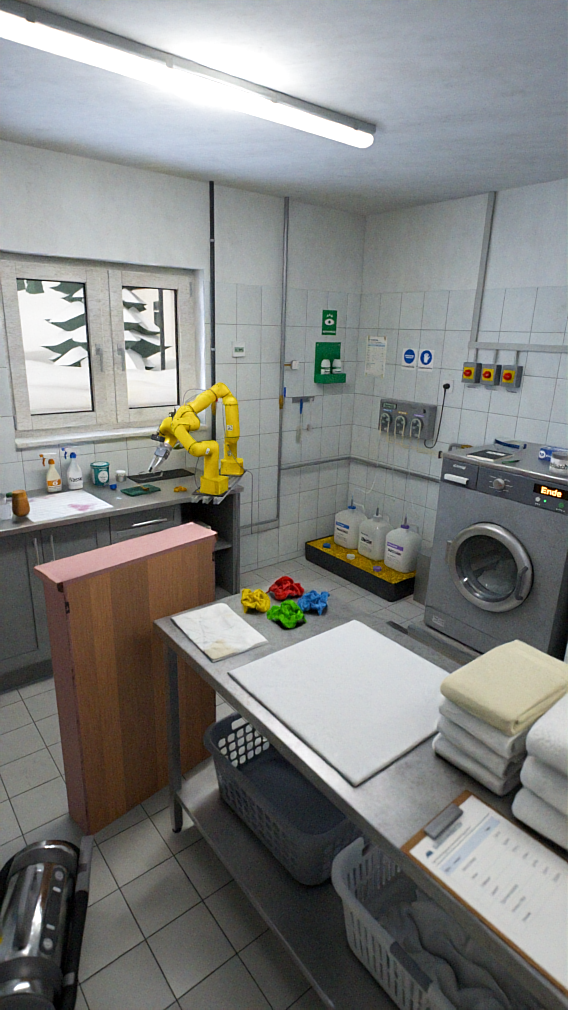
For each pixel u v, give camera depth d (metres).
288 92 2.011
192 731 2.312
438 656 1.658
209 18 1.543
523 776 1.061
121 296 3.270
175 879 1.888
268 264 3.707
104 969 1.619
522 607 2.737
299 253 3.838
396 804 1.135
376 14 1.501
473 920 0.917
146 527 3.004
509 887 0.967
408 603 3.855
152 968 1.625
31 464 3.091
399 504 4.324
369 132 2.308
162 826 2.086
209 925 1.746
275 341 3.899
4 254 2.868
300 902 1.622
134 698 2.039
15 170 2.698
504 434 3.534
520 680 1.220
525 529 2.657
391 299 4.060
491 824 1.090
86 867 1.727
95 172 2.918
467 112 2.148
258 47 1.695
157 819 2.115
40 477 3.139
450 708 1.217
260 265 3.672
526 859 1.019
